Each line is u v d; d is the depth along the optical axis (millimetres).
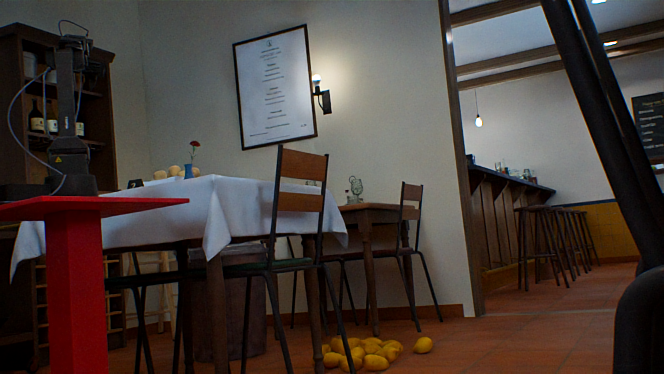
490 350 2895
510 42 7997
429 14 4467
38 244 2358
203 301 3369
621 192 469
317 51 4838
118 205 1719
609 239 9287
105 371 1733
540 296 5223
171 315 4624
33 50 4342
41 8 4721
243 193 2173
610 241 9280
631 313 423
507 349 2883
